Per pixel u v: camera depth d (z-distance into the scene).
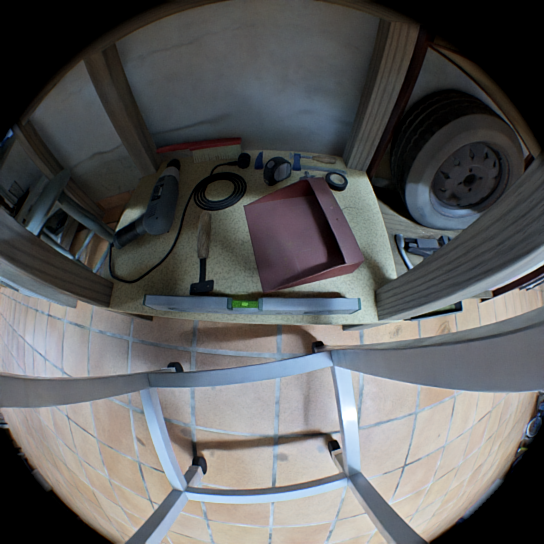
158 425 0.295
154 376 0.328
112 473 0.334
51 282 0.182
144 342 0.545
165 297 0.316
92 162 0.440
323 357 0.345
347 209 0.436
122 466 0.364
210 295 0.370
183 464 0.411
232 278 0.380
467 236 0.130
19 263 0.101
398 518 0.074
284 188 0.403
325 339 0.554
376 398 0.490
